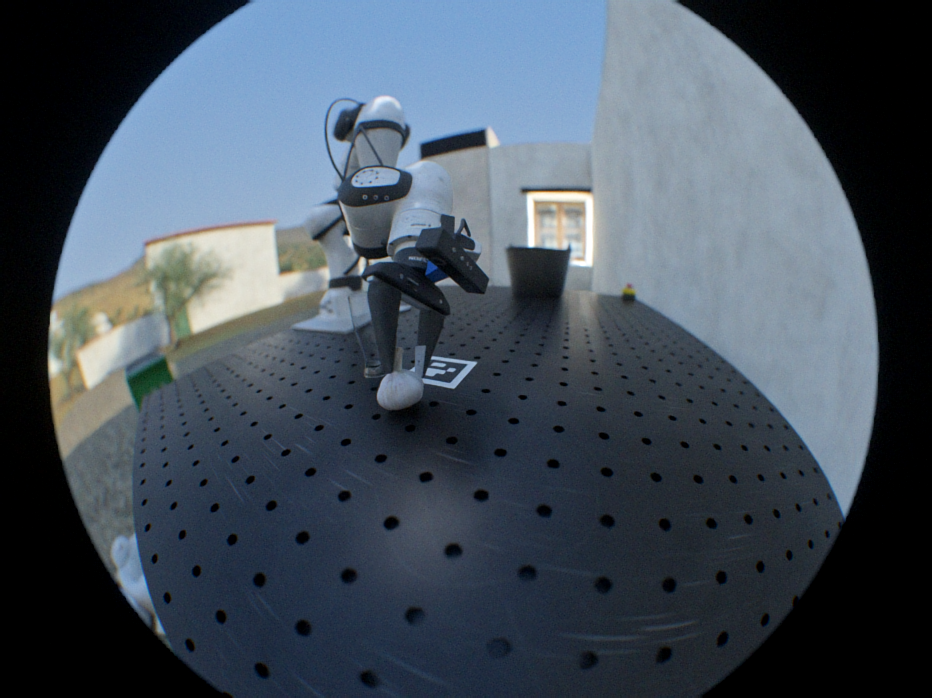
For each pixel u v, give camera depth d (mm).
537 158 3223
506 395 306
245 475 162
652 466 168
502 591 98
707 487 125
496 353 439
